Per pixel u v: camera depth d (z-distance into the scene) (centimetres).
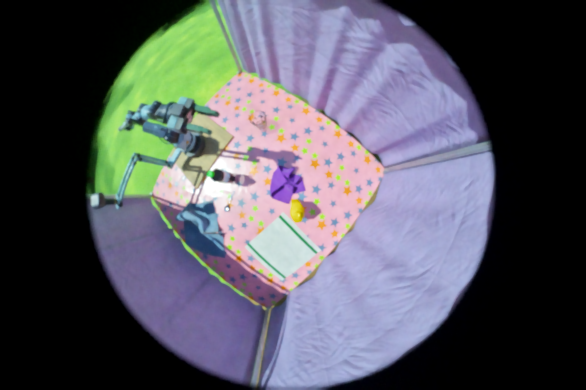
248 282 64.7
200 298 42.6
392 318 15.6
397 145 48.2
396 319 14.5
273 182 64.8
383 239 40.5
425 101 21.5
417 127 30.9
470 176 14.6
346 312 28.1
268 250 65.5
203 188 66.8
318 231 66.0
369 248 43.9
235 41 42.6
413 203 37.5
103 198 17.0
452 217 18.0
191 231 65.0
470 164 15.0
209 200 66.4
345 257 53.6
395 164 58.0
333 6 12.7
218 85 148.0
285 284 64.7
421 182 36.6
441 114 19.1
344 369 9.8
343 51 27.6
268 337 39.4
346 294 34.7
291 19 22.1
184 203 66.4
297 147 67.6
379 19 10.1
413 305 13.5
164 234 56.6
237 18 25.7
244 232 65.9
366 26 14.4
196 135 61.3
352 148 67.6
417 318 10.1
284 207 66.4
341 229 66.0
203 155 66.3
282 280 64.9
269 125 68.0
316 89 53.5
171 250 53.2
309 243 65.7
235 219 66.2
